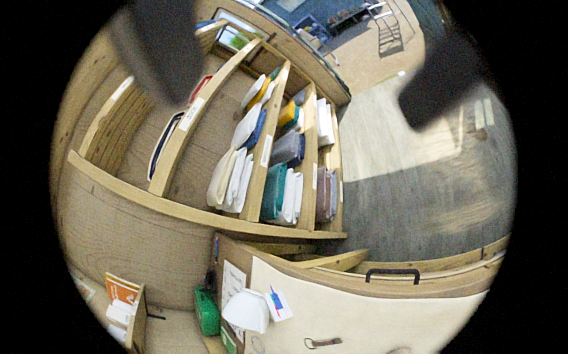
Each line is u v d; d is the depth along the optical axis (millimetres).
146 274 369
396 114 908
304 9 1850
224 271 450
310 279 197
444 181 499
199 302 394
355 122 1266
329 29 2315
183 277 512
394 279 192
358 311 113
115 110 229
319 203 904
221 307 380
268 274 274
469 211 286
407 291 85
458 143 421
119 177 394
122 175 410
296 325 162
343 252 935
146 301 262
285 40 868
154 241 473
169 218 567
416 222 599
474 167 293
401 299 82
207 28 489
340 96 1373
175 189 626
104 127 196
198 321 369
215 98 897
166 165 335
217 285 476
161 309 316
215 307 403
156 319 219
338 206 977
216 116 884
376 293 112
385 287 118
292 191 769
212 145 831
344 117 1407
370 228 851
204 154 784
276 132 1258
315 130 967
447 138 505
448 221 409
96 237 198
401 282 168
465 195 339
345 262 520
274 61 1091
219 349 222
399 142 850
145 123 531
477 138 260
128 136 413
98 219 241
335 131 1250
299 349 123
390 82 993
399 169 808
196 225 662
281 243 1020
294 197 784
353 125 1277
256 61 1096
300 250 1010
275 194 701
